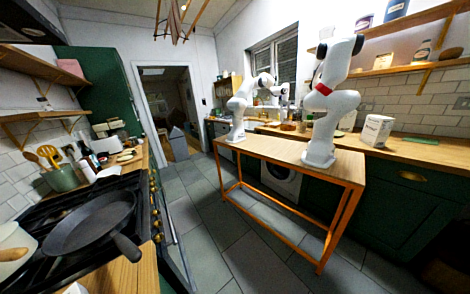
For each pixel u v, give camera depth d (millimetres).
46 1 1166
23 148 605
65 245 339
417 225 629
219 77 2562
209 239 1160
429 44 644
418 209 613
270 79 1154
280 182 1454
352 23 946
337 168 587
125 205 485
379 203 754
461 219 758
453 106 680
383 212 747
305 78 1400
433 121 762
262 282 819
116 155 1120
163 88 5869
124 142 1521
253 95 2398
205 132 3053
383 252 823
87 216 443
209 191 1826
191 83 2562
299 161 697
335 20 1024
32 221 452
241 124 1131
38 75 801
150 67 2144
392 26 695
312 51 1110
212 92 2879
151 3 1547
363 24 809
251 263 937
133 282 271
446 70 670
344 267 820
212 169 2404
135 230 380
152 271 291
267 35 1606
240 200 1594
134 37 1838
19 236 306
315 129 660
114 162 961
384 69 764
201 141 3147
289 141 994
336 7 989
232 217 1369
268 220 1276
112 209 469
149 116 2259
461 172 464
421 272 679
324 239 1017
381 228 775
